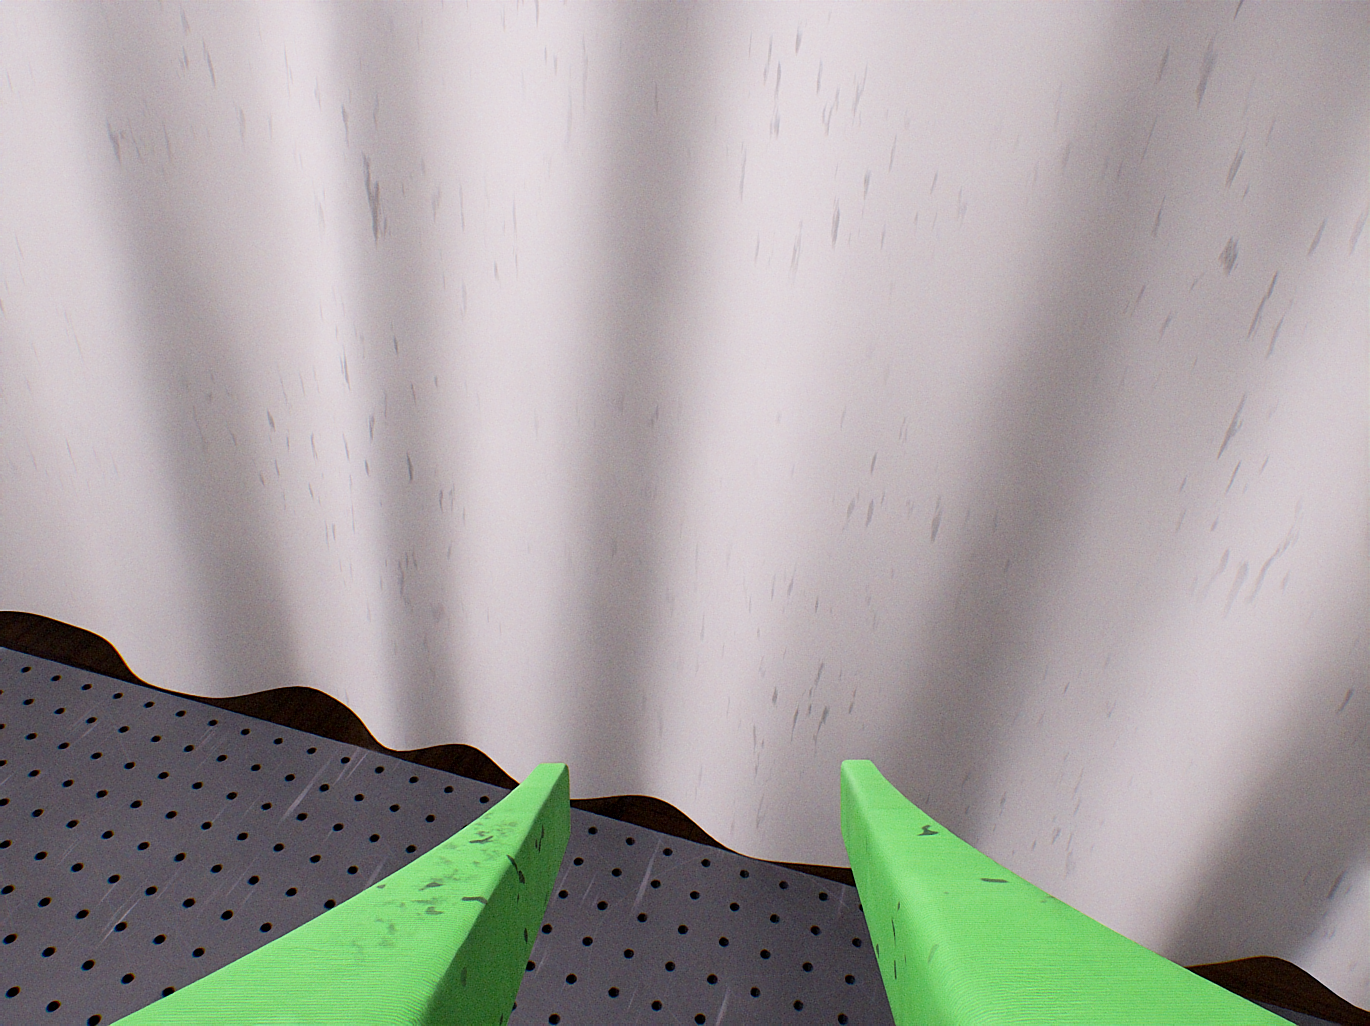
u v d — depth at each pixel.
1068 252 0.447
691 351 0.537
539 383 0.551
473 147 0.509
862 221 0.461
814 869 1.647
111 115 0.532
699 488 0.578
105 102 0.528
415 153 0.517
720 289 0.515
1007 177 0.434
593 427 0.556
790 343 0.505
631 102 0.467
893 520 0.532
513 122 0.490
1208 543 0.519
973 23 0.410
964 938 0.077
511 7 0.464
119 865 0.644
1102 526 0.529
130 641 0.752
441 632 0.687
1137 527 0.526
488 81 0.488
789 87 0.452
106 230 0.564
